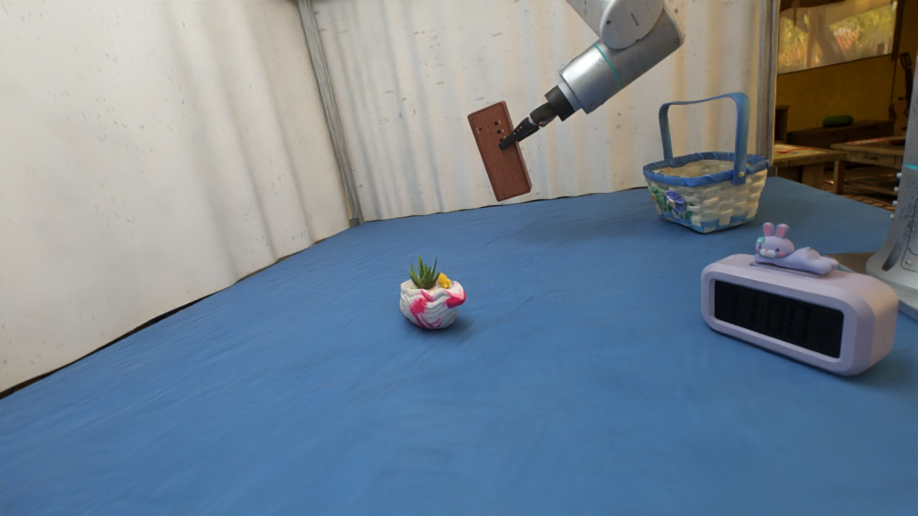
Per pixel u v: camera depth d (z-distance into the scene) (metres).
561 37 1.134
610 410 0.336
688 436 0.296
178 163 0.867
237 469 0.349
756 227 0.695
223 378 0.514
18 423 0.498
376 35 1.287
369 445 0.348
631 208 0.979
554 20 1.132
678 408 0.325
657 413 0.324
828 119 4.440
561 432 0.323
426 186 1.394
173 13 0.902
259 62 1.114
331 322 0.628
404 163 1.402
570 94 0.725
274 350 0.567
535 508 0.263
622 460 0.287
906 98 4.322
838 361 0.318
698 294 0.502
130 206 0.791
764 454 0.271
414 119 1.333
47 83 0.674
